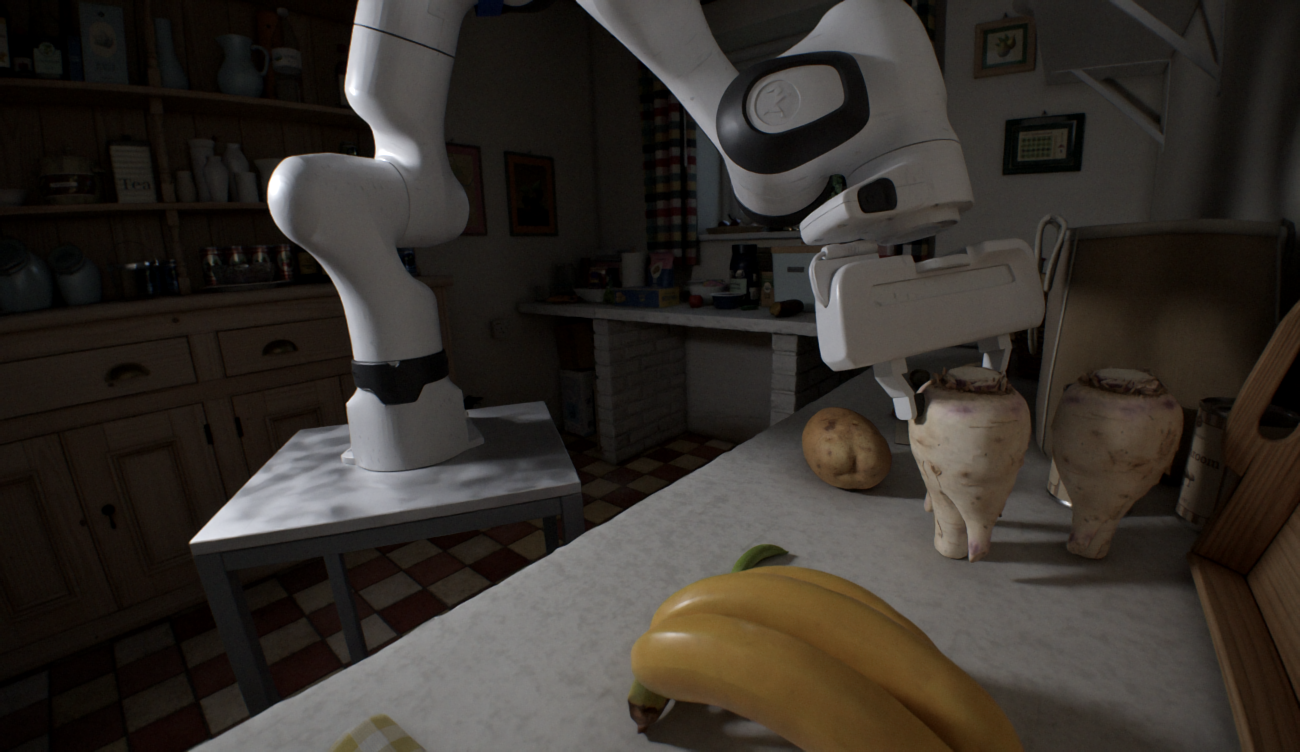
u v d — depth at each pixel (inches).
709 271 104.95
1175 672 10.64
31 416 44.30
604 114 113.11
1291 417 14.88
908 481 21.17
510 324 105.56
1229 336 17.51
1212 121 34.18
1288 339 11.60
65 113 49.90
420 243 26.15
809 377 75.88
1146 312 19.33
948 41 70.92
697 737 10.03
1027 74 66.07
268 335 61.66
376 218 22.32
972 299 15.07
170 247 60.66
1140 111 59.45
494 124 96.24
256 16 62.51
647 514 19.14
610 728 10.28
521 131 101.14
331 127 73.79
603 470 97.50
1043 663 11.37
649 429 106.22
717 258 103.14
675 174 97.97
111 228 55.51
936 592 14.16
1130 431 13.00
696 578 15.26
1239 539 12.98
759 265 96.99
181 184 58.22
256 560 19.51
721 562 16.04
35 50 42.69
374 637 54.02
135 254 57.81
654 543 17.20
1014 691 10.67
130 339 50.64
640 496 86.79
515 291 105.45
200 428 56.95
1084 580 14.19
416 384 25.12
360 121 72.72
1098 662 11.22
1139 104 59.33
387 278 23.42
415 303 24.71
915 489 20.42
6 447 42.87
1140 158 60.60
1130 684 10.49
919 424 14.87
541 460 26.32
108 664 47.28
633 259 102.07
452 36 21.63
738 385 106.36
